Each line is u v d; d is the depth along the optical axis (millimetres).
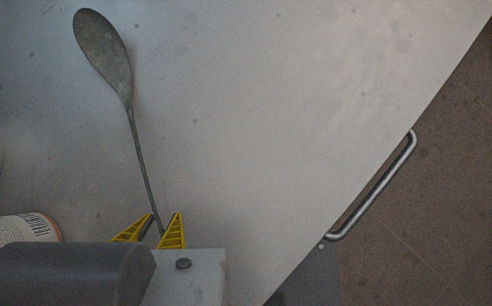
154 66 275
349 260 1154
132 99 276
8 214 287
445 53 258
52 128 282
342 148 266
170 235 199
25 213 266
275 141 269
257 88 269
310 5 265
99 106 279
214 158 273
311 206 268
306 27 266
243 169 271
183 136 274
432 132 1126
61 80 281
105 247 101
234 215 272
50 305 87
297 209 269
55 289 88
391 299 1146
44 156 283
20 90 284
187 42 272
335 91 265
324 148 267
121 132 277
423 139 1129
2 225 217
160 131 275
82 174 281
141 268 107
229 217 273
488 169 1113
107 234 280
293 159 268
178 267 122
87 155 280
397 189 1139
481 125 1111
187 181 274
